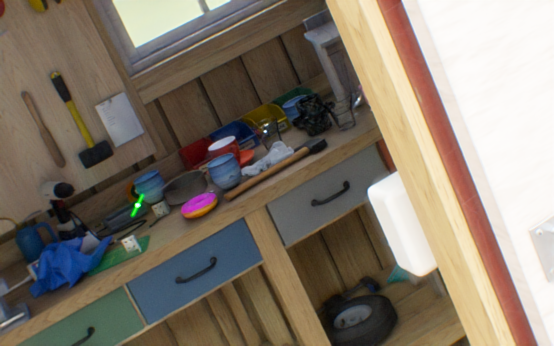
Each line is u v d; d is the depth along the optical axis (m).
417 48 0.647
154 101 3.146
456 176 0.672
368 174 2.698
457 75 0.608
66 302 2.418
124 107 2.988
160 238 2.547
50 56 2.905
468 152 0.635
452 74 0.607
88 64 2.949
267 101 3.261
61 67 2.921
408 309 3.047
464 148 0.637
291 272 2.669
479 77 0.614
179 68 3.066
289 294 2.677
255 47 3.218
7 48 2.857
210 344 3.316
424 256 0.779
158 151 3.080
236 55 3.127
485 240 0.689
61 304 2.414
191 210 2.563
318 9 3.203
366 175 2.696
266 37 3.154
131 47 3.083
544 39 0.628
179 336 3.272
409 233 0.771
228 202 2.583
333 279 3.447
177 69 3.064
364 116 2.788
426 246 0.779
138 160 3.048
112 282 2.453
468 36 0.607
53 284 2.506
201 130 3.194
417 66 0.649
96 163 2.941
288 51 3.261
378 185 0.788
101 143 2.943
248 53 3.212
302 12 3.185
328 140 2.719
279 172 2.636
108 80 2.978
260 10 3.184
